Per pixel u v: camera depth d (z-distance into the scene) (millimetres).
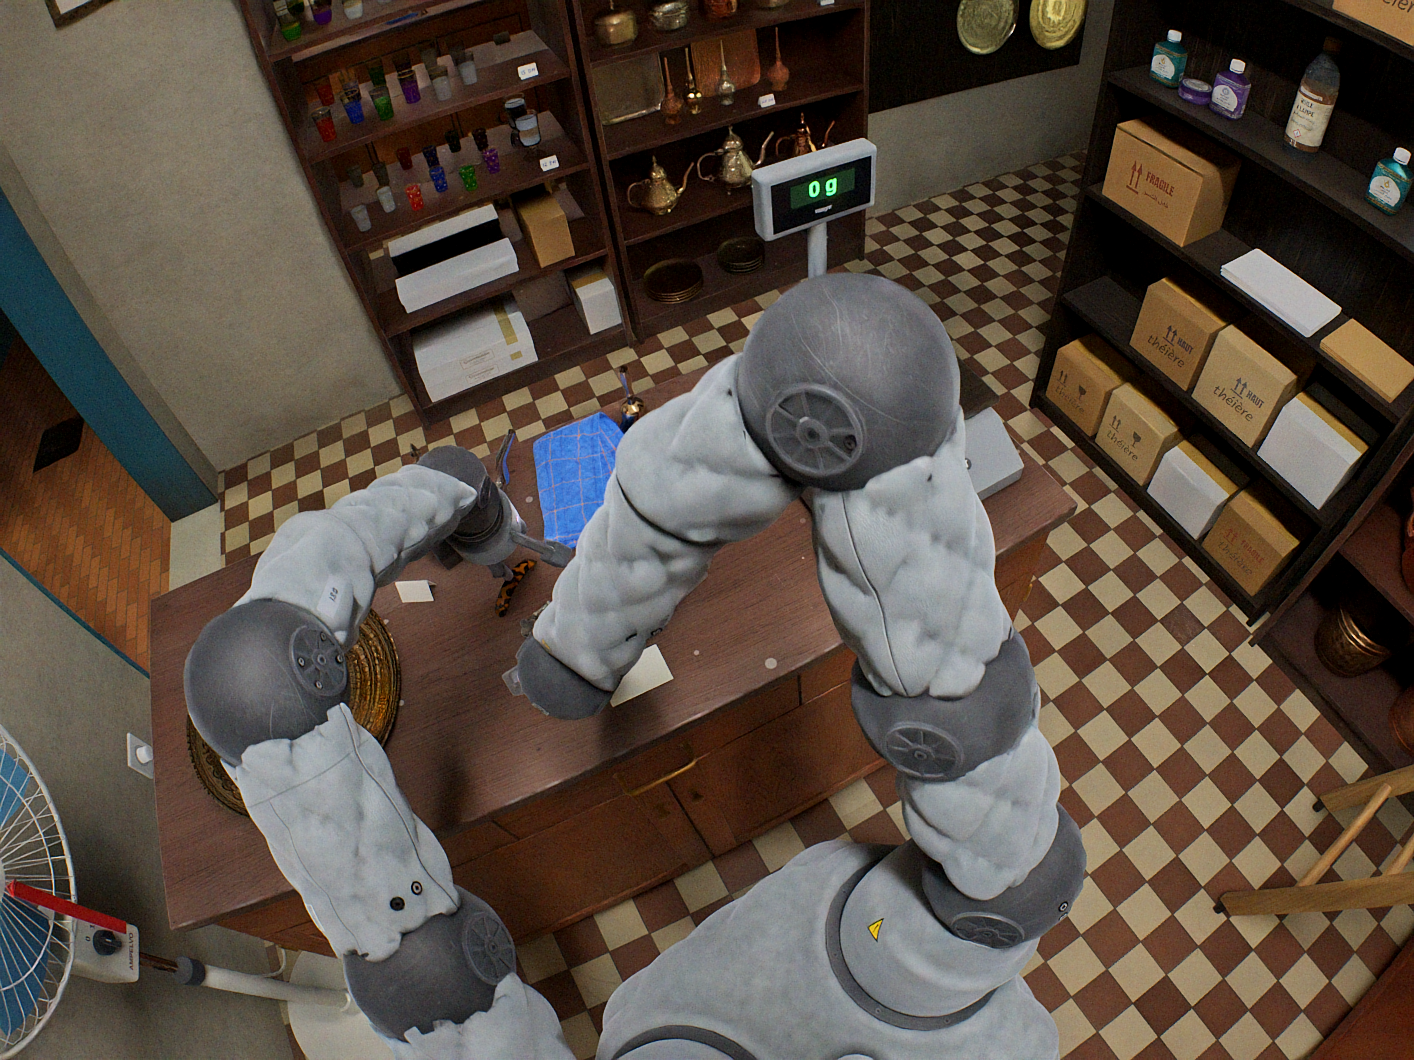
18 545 2132
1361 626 1682
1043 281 2938
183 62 1605
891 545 331
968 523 342
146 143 1665
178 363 2087
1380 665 1614
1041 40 3049
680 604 1009
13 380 2850
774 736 1152
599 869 1213
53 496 2309
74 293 1682
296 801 326
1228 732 1651
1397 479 1396
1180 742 1652
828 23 2556
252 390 2300
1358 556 1428
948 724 361
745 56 2482
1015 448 1105
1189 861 1441
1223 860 1428
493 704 906
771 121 2723
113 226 1731
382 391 2595
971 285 2932
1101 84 1679
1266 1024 1139
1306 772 1541
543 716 896
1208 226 1685
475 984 327
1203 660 1800
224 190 1879
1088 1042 1189
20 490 2330
